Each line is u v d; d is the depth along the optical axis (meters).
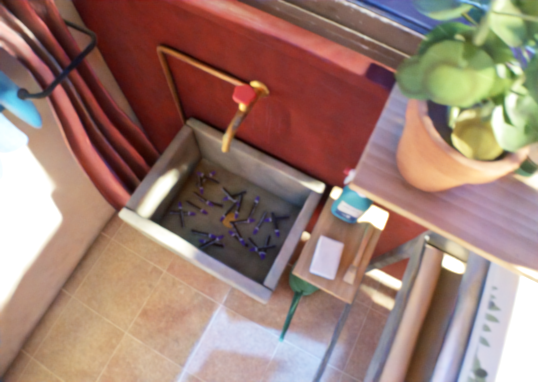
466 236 0.448
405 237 1.061
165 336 1.347
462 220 0.456
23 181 0.948
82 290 1.388
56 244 1.228
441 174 0.387
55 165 1.047
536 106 0.266
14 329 1.188
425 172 0.409
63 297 1.370
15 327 1.189
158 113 1.195
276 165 0.997
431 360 0.707
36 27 0.543
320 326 1.408
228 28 0.619
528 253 0.444
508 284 0.576
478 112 0.301
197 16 0.648
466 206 0.465
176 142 1.003
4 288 1.053
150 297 1.402
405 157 0.434
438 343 0.722
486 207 0.467
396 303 0.743
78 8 0.834
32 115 0.695
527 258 0.441
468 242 0.445
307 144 0.869
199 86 0.884
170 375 1.292
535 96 0.208
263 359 1.342
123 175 1.059
